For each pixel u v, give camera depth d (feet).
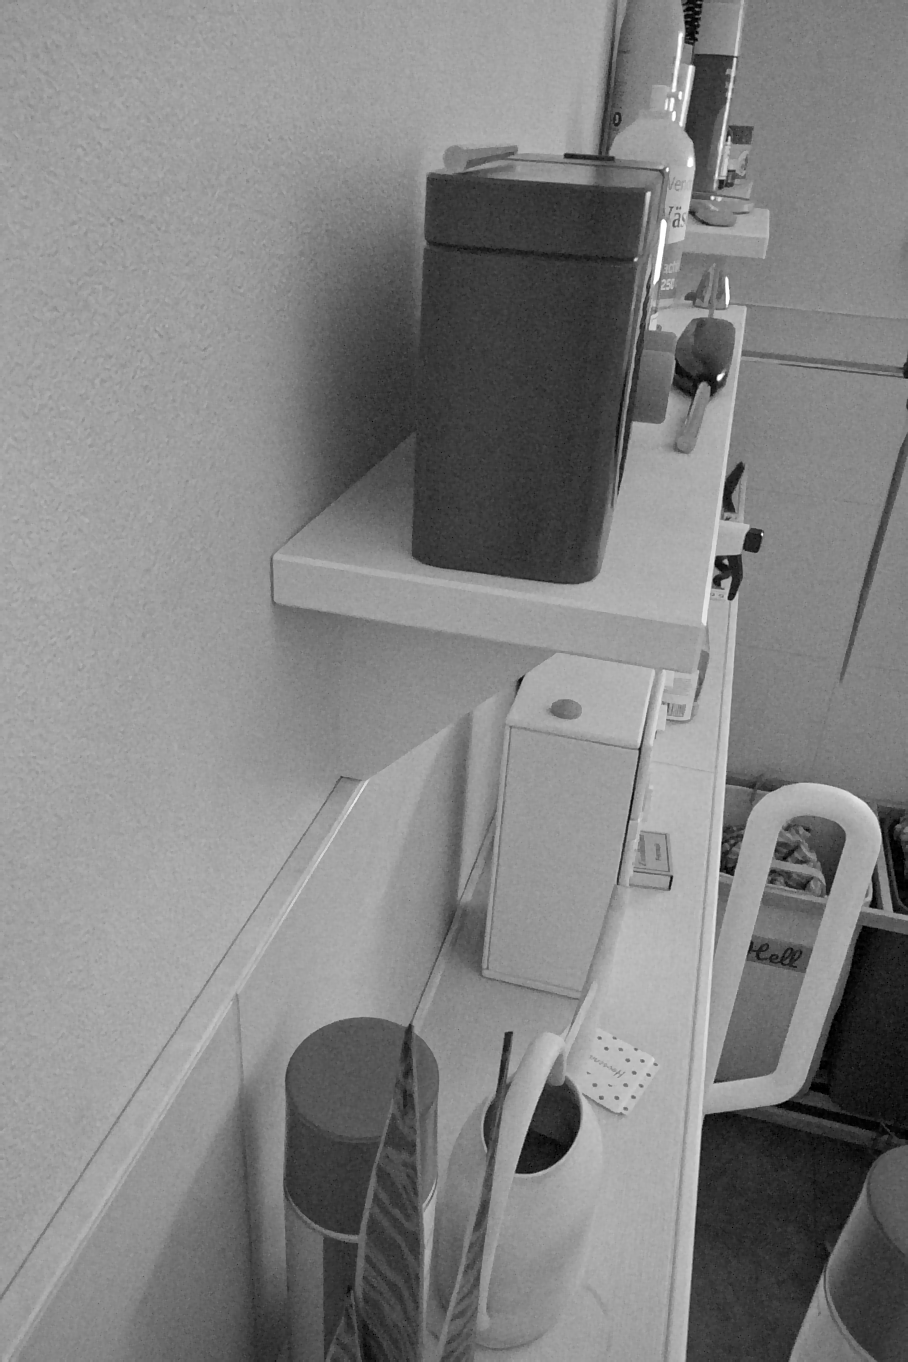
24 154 0.625
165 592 0.891
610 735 1.954
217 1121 1.150
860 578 6.054
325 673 1.341
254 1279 1.402
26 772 0.739
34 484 0.690
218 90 0.829
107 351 0.745
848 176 5.177
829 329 5.490
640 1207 1.854
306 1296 1.306
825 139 5.131
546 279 0.926
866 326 5.437
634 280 0.933
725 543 3.061
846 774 6.657
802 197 5.271
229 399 0.943
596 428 0.984
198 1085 1.076
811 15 4.917
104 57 0.683
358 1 1.066
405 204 1.321
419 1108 1.174
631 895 2.592
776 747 6.699
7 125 0.607
